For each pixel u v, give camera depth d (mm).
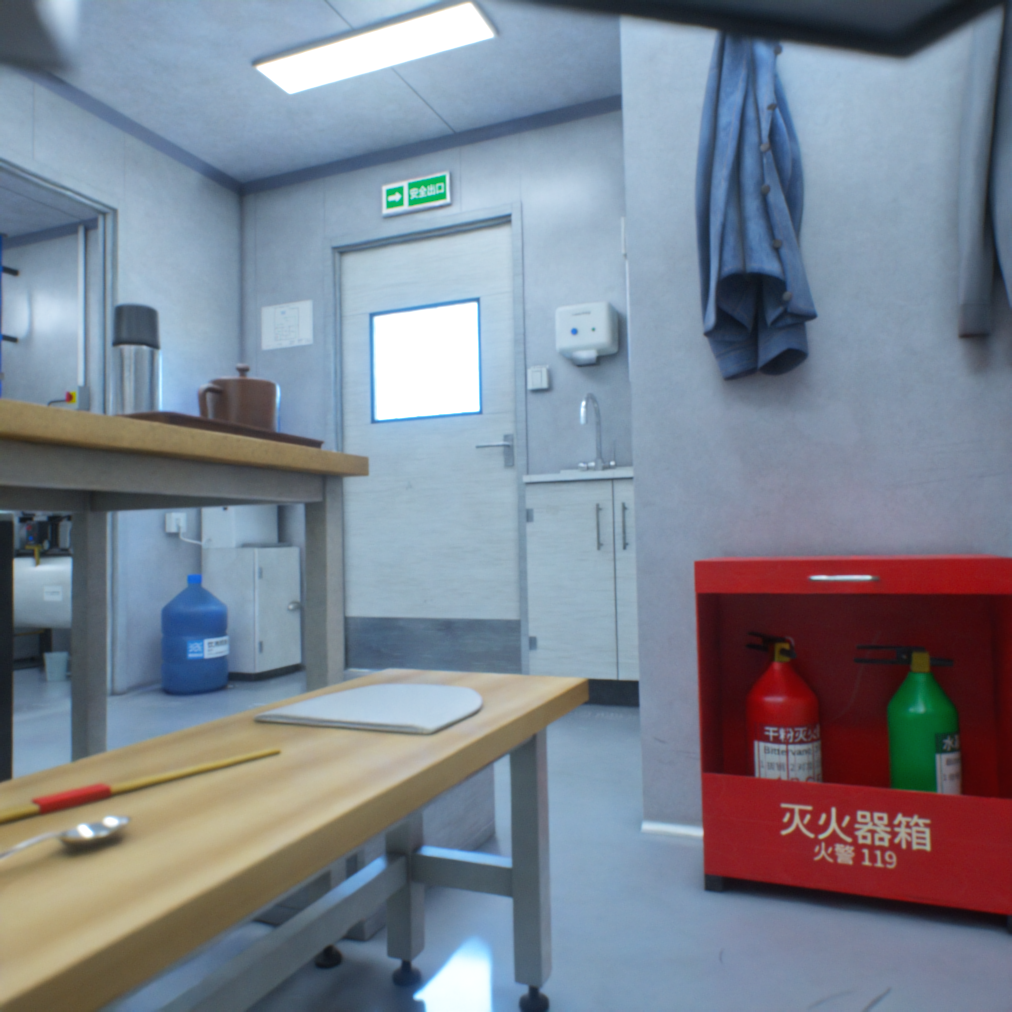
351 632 3956
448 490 3781
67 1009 371
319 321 4023
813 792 1351
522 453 3577
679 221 1740
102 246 3530
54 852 511
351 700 941
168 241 3767
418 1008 1075
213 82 3272
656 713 1725
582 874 1493
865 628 1544
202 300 3954
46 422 753
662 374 1743
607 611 2963
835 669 1562
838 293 1614
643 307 1764
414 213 3836
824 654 1570
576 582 3012
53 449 798
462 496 3752
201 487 978
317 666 1200
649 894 1403
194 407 3879
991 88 1395
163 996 1117
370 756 725
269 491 1093
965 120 1474
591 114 3512
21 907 433
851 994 1086
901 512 1558
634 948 1220
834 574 1346
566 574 3028
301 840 531
